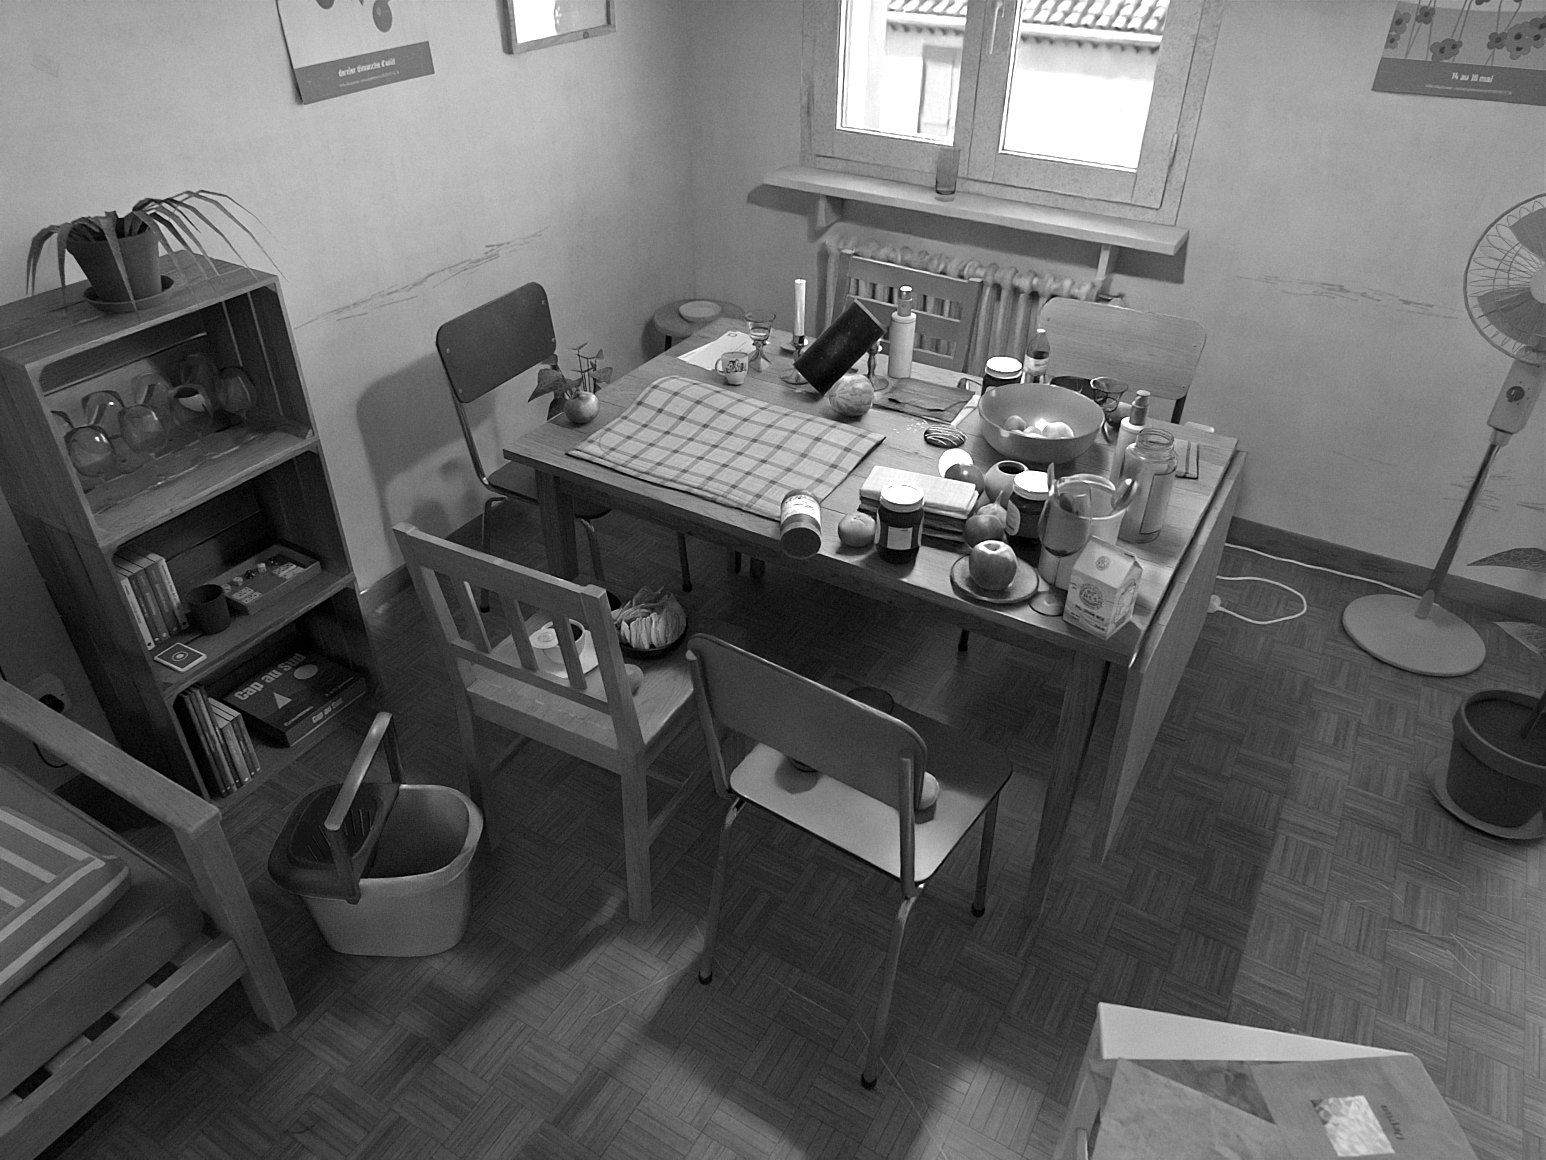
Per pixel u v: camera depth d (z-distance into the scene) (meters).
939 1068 1.917
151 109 2.098
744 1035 1.966
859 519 1.912
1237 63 2.735
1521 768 2.249
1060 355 2.771
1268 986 2.059
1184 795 2.462
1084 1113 1.615
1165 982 2.064
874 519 1.978
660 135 3.503
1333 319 2.912
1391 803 2.448
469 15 2.694
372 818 2.103
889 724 1.438
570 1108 1.852
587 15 3.044
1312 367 2.999
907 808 1.509
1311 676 2.811
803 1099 1.869
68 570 2.092
